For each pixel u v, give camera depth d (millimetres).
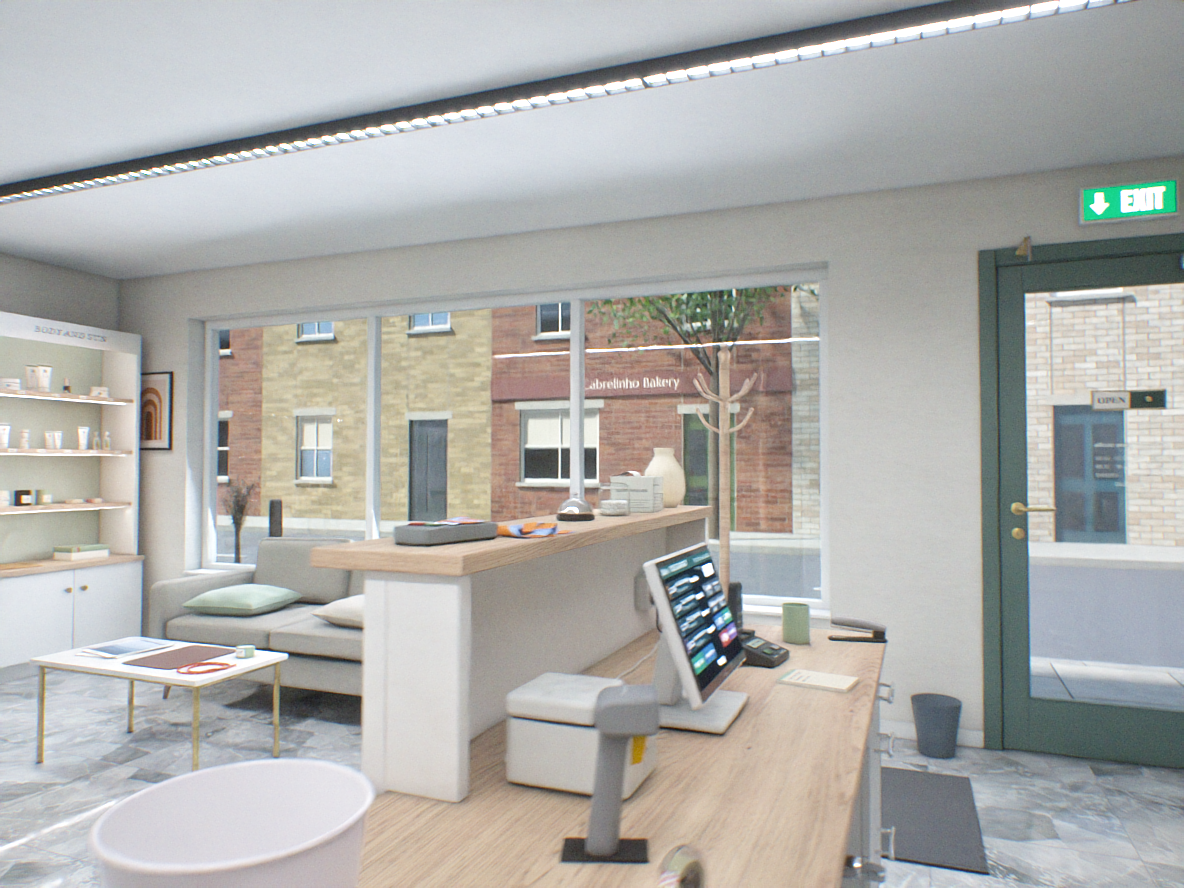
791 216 3806
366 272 4706
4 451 4472
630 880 899
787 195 3735
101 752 3367
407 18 2257
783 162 3328
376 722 1155
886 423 3624
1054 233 3397
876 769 2042
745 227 3885
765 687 1680
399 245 4597
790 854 960
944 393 3538
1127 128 2987
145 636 5283
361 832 706
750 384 3486
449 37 2357
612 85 2580
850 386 3686
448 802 1106
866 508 3645
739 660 1590
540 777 1144
